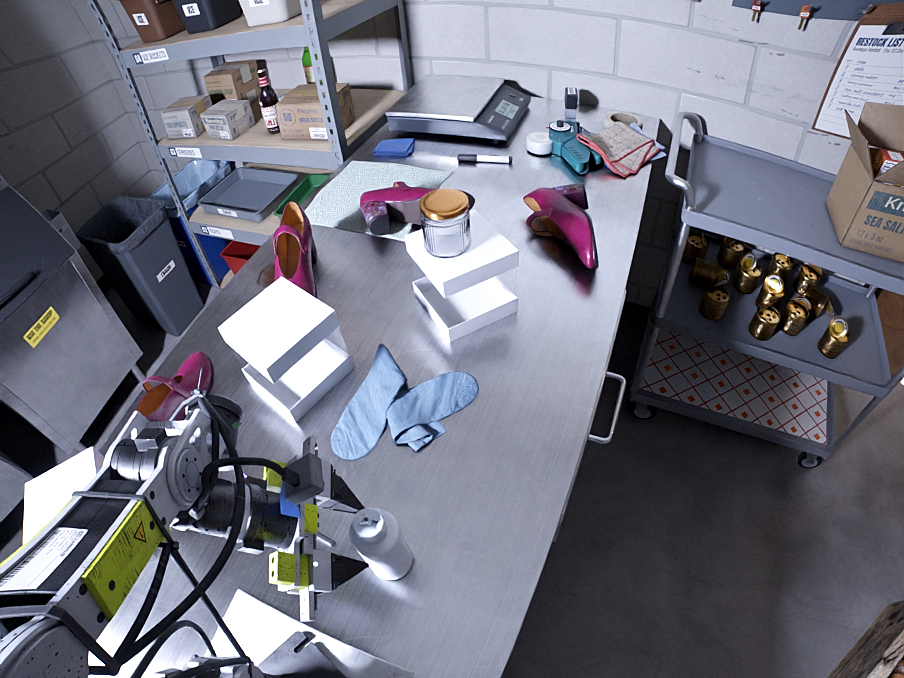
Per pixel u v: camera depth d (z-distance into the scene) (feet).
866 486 4.835
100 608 0.755
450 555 2.074
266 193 6.417
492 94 4.405
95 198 7.241
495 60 4.759
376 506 2.237
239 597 1.929
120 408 6.309
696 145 4.354
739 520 4.847
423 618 1.900
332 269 3.289
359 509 1.828
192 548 2.104
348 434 2.477
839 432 5.349
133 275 6.051
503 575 2.003
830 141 3.869
